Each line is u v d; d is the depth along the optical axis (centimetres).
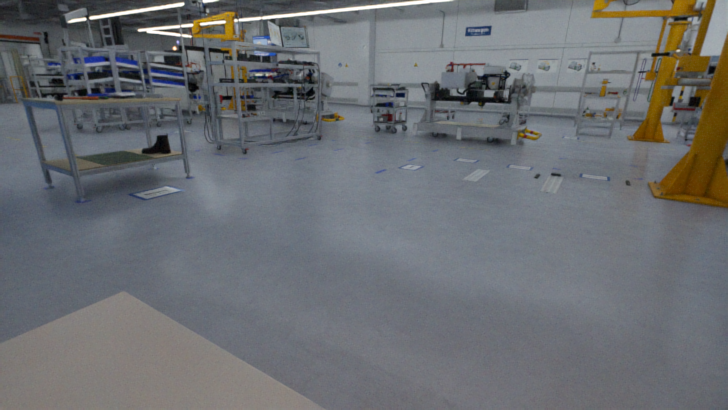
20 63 1978.0
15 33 1666.6
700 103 329.5
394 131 757.4
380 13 1453.4
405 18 1405.8
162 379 26.9
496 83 630.9
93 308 35.0
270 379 27.1
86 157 354.8
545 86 1216.7
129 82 750.5
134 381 26.7
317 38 1640.9
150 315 34.1
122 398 25.3
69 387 26.1
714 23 971.4
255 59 502.2
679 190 355.3
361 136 709.5
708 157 338.5
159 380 26.8
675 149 628.7
